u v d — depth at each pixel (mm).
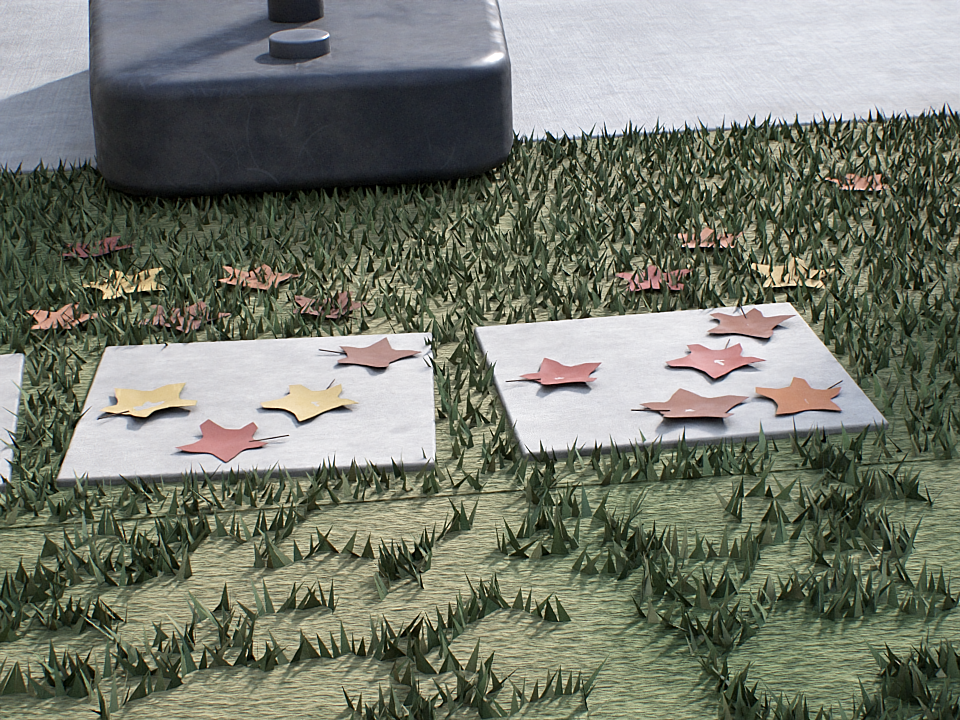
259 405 2378
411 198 3113
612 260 2793
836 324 2573
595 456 2200
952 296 2658
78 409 2401
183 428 2324
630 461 2223
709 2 4317
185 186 3085
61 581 2012
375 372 2460
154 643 1890
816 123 3369
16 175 3318
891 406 2316
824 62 3807
